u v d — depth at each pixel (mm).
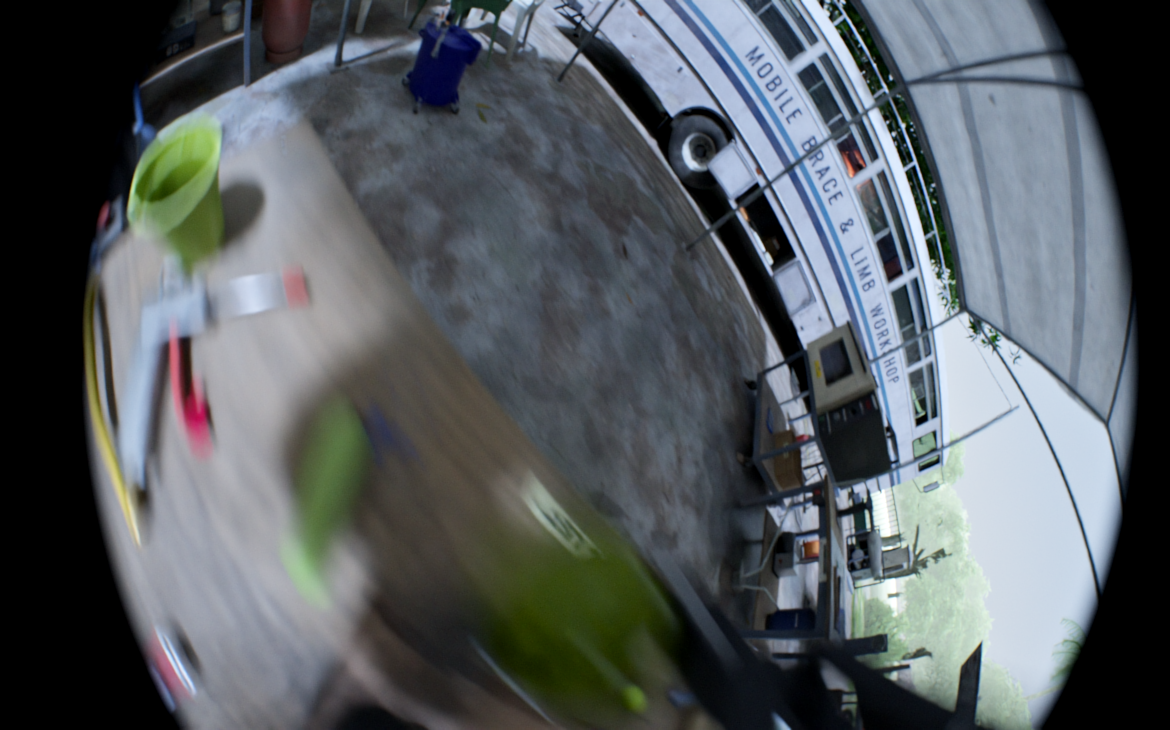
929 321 2818
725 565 1720
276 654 80
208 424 92
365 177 938
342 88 895
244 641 64
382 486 191
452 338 1062
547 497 291
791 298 3605
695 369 2235
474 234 1273
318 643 109
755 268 5176
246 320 132
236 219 127
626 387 1643
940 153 1231
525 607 61
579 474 1260
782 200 3214
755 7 3294
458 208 1249
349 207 225
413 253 1034
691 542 1592
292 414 152
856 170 3787
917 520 8246
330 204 209
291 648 92
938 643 5089
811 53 2125
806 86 3717
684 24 2540
